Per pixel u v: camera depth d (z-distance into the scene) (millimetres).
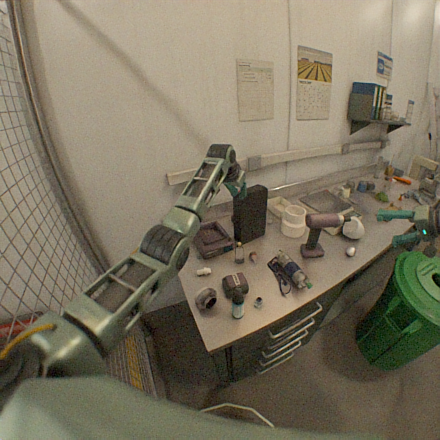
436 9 884
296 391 984
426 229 330
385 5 761
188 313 1525
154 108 738
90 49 521
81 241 793
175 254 362
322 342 1236
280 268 774
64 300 1006
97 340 205
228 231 1008
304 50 811
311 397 932
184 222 416
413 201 1109
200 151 916
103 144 727
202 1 558
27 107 464
